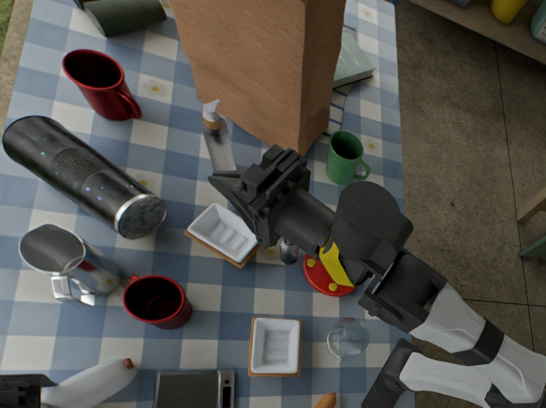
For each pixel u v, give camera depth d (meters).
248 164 0.748
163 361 0.610
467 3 1.963
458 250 1.872
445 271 1.807
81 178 0.538
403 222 0.295
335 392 0.707
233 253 0.673
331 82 0.717
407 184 1.827
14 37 1.250
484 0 2.090
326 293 0.737
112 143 0.650
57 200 0.597
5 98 1.200
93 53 0.602
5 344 0.532
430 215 1.845
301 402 0.688
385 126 0.922
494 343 0.384
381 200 0.290
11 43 1.242
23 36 1.262
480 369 0.415
